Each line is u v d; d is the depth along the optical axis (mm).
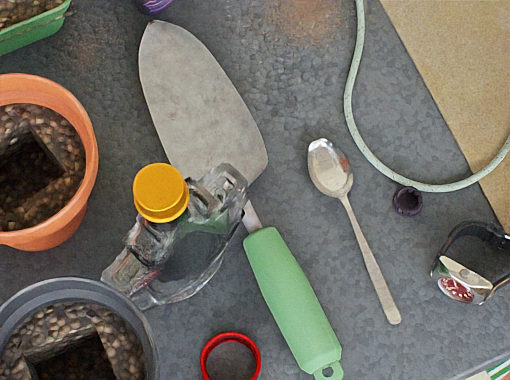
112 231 806
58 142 752
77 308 715
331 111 835
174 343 780
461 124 828
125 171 821
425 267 796
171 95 834
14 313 708
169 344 780
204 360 772
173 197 644
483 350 777
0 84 748
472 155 820
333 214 809
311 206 811
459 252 800
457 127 827
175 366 775
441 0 861
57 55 851
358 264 797
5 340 707
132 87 842
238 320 785
